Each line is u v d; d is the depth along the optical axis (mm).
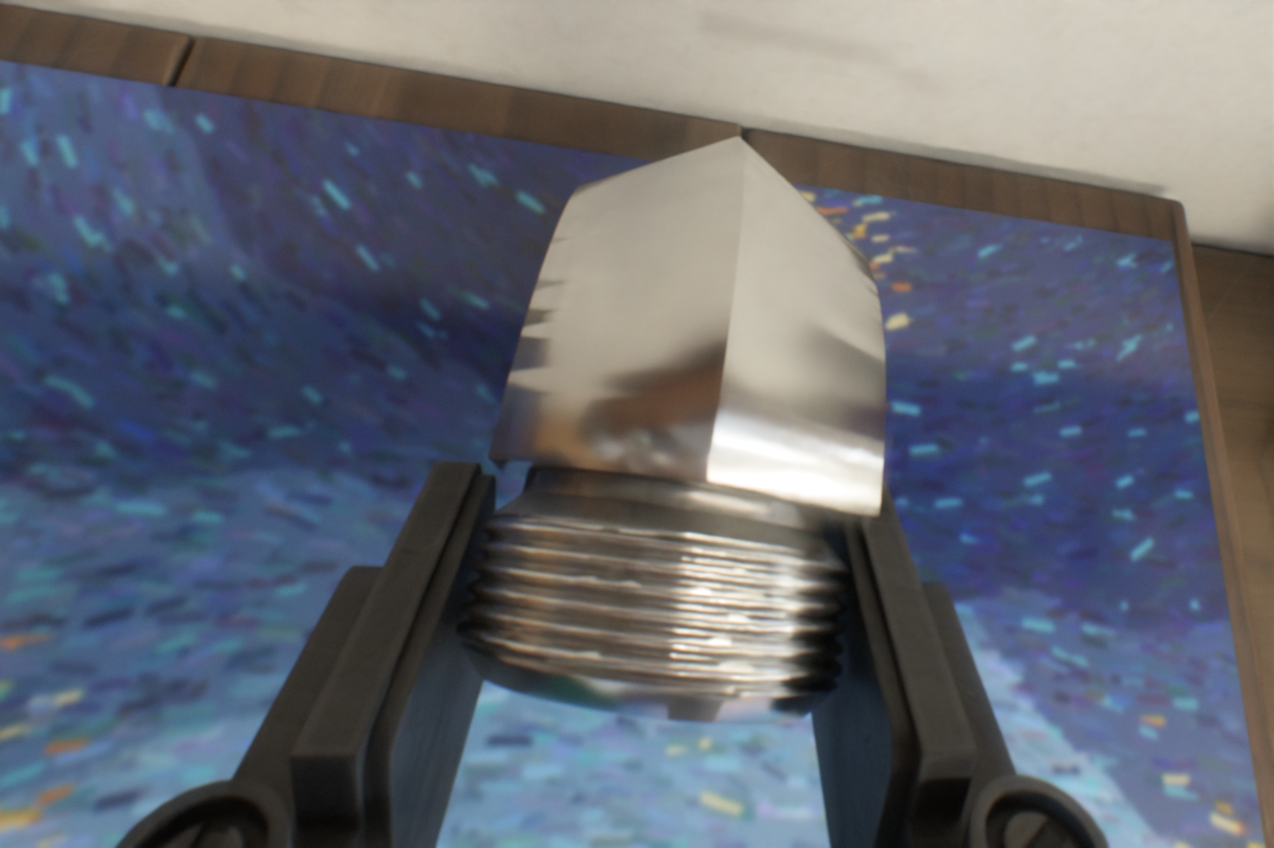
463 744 93
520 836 147
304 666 77
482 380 179
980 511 193
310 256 182
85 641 144
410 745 70
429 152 199
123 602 148
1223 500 211
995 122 227
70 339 164
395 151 197
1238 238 290
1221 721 185
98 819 135
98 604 147
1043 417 207
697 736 161
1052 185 241
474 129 205
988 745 78
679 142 217
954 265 220
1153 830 172
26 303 164
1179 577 198
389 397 174
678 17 191
